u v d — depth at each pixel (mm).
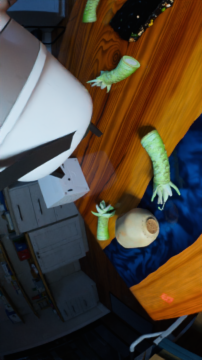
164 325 1551
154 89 274
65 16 1682
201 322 769
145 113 304
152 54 252
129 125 342
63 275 2887
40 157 85
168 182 284
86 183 518
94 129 124
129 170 372
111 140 395
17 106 54
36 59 56
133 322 2080
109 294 2421
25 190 1803
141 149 333
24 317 2381
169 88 252
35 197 1882
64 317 2352
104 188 458
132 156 356
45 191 506
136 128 330
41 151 83
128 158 366
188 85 225
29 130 76
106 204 468
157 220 341
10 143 73
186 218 286
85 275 2924
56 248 2149
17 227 1789
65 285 2680
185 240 295
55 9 1513
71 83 84
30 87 55
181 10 174
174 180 291
